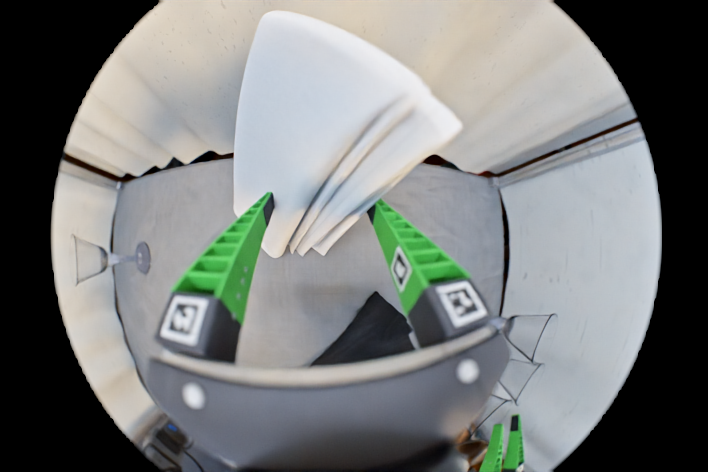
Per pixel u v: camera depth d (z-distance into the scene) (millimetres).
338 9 57
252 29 63
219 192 229
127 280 169
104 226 134
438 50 80
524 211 272
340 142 74
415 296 72
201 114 130
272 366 225
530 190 243
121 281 162
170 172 209
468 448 307
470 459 303
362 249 261
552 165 167
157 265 196
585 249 132
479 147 228
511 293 291
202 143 200
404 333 253
